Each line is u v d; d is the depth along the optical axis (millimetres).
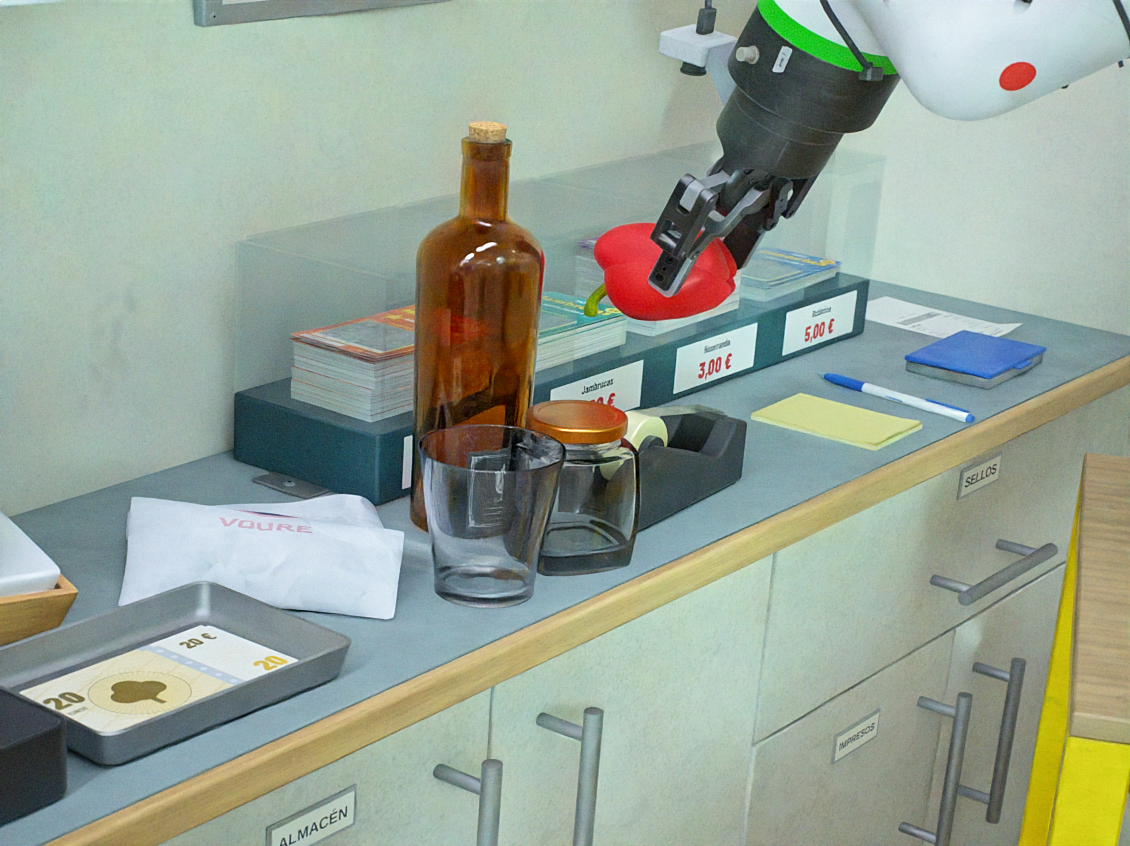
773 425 1654
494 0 1627
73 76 1333
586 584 1337
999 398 1753
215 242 1469
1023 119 1966
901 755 1778
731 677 1508
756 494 1507
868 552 1623
